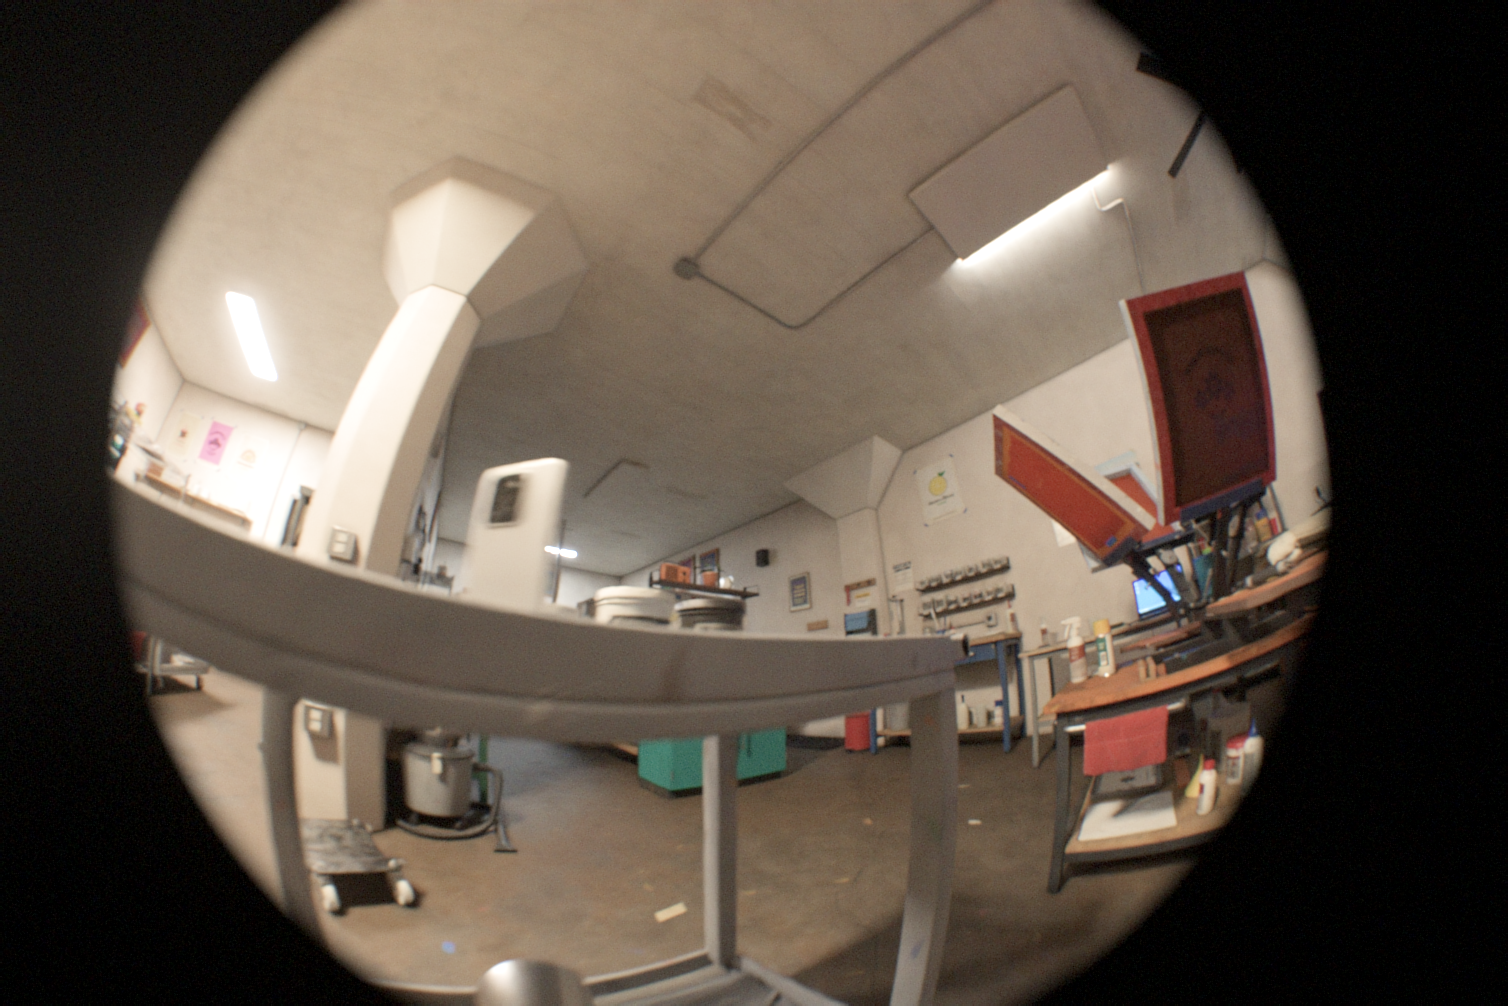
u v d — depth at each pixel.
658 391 3.407
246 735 0.966
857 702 0.302
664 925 0.734
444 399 1.675
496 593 0.257
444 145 1.379
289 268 1.700
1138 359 0.669
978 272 2.165
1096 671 1.071
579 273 2.251
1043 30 0.699
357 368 2.800
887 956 0.504
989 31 0.827
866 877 0.959
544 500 0.279
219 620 0.086
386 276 1.923
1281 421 1.071
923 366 3.047
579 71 1.191
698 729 0.217
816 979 0.465
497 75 1.118
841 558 4.412
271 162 0.971
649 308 2.598
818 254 2.200
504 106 1.277
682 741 2.210
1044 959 0.278
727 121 1.485
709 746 0.662
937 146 1.474
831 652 0.304
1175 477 0.661
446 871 0.773
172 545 0.075
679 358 3.051
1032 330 2.536
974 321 2.554
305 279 1.838
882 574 4.051
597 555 7.821
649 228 2.047
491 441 4.044
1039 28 0.700
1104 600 2.244
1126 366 2.375
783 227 2.044
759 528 5.927
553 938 0.588
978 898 0.643
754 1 0.925
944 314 2.534
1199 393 0.576
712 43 1.120
